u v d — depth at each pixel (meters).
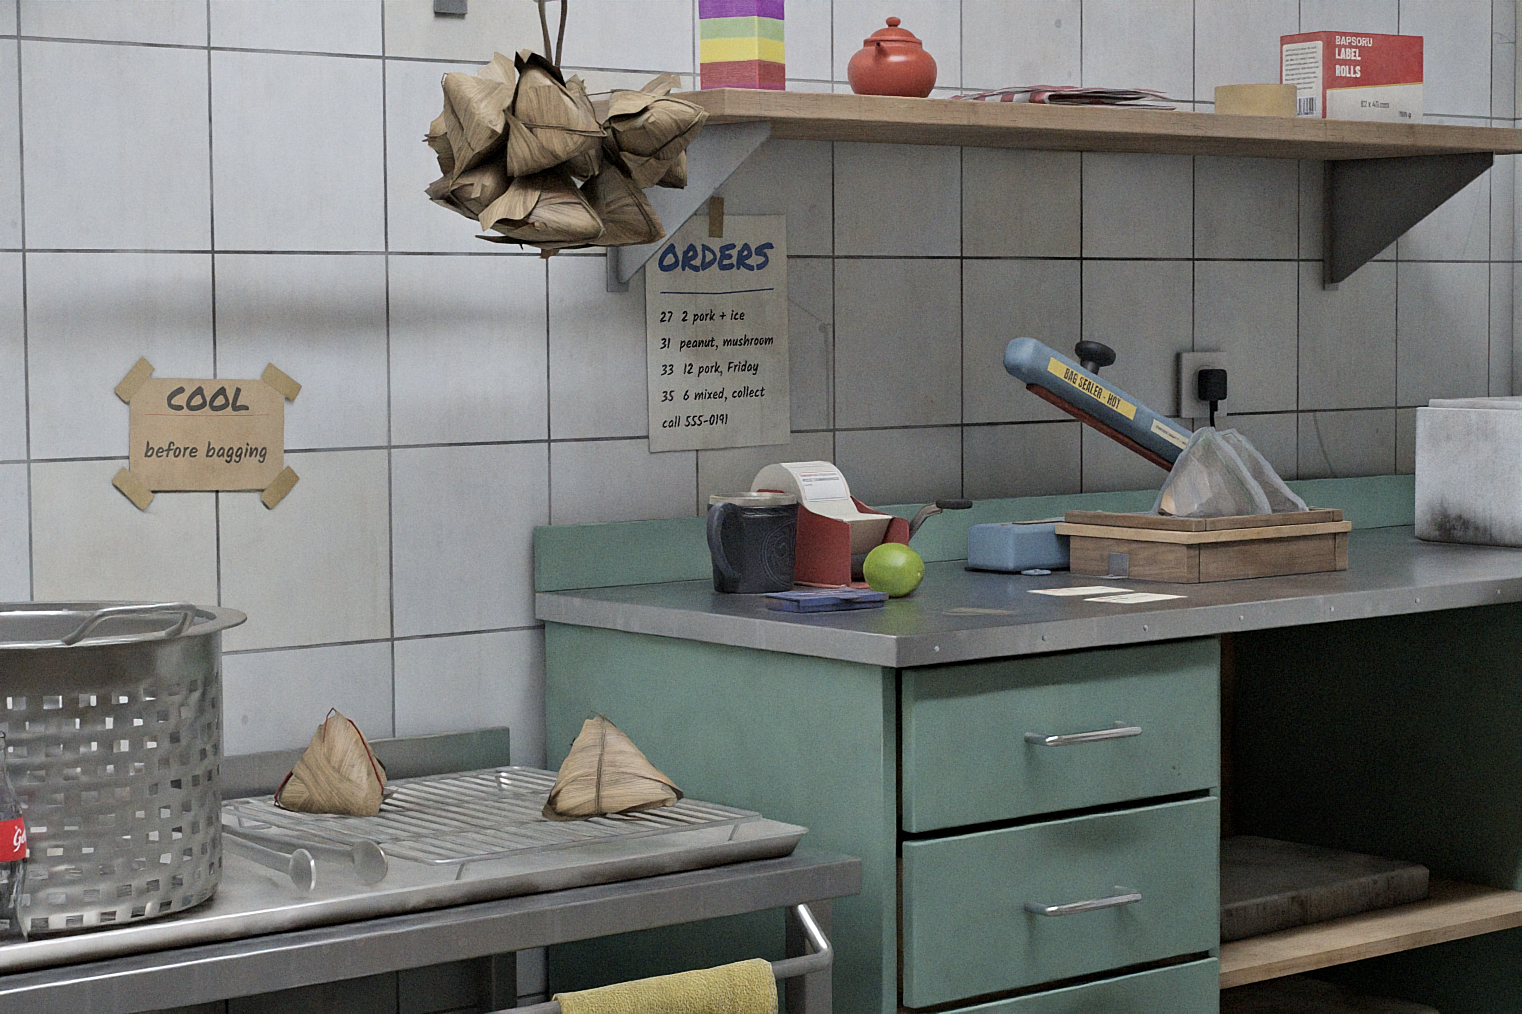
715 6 3.072
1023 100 3.331
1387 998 3.559
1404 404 4.112
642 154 2.797
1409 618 3.656
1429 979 3.658
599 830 2.704
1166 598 3.083
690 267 3.337
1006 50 3.621
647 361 3.306
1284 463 3.966
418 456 3.130
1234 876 3.444
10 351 2.842
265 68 2.997
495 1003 3.148
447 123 2.799
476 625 3.184
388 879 2.645
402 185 3.102
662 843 2.815
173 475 2.952
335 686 3.080
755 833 2.810
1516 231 4.236
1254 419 3.925
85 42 2.875
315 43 3.031
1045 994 2.916
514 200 2.751
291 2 3.012
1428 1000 3.660
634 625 3.074
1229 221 3.878
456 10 3.127
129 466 2.923
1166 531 3.264
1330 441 4.021
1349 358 4.037
